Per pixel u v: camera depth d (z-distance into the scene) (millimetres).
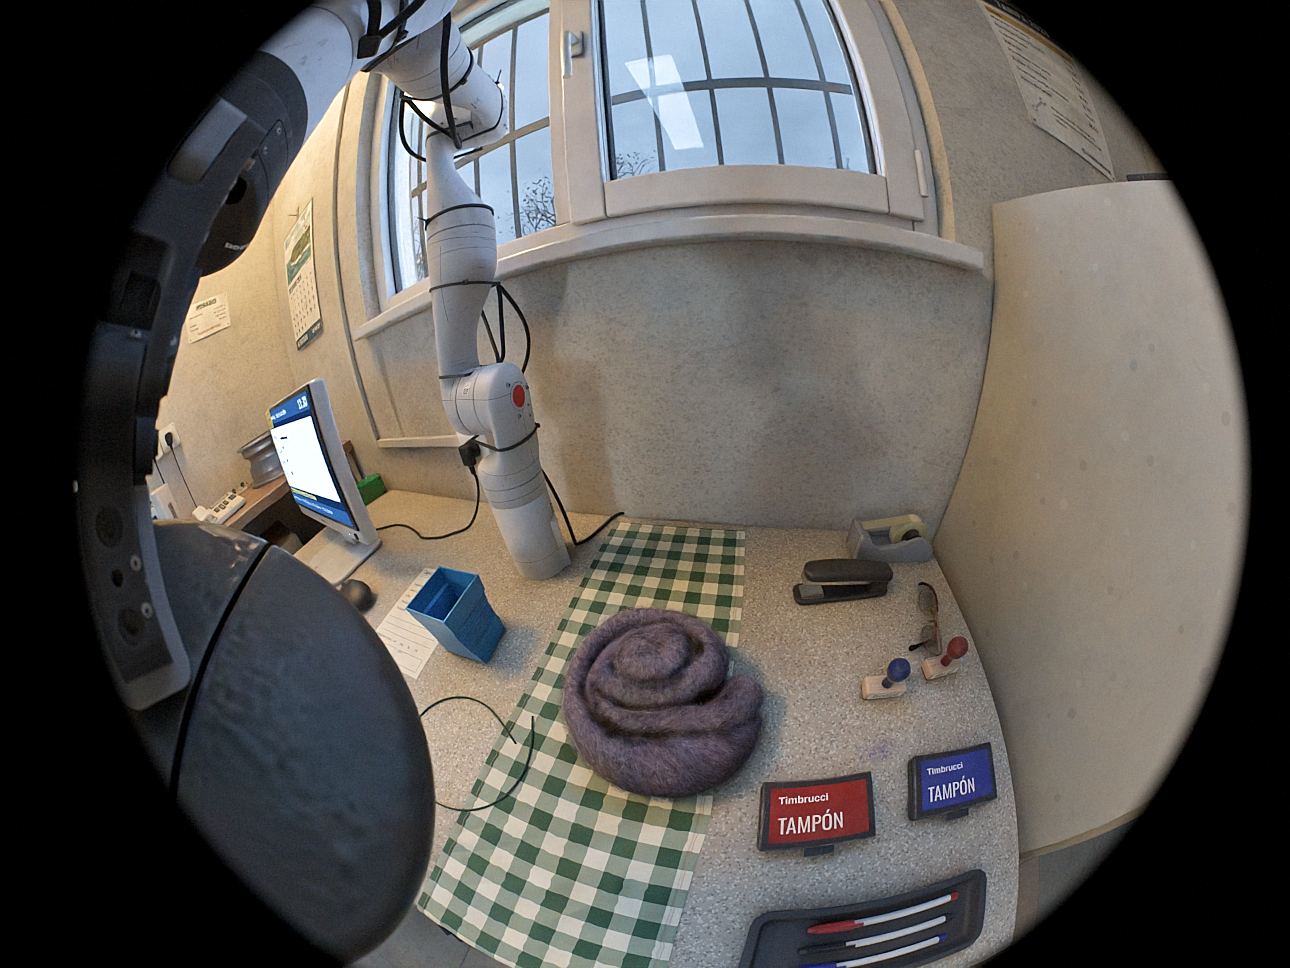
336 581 447
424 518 666
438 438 648
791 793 189
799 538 527
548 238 446
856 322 378
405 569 508
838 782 187
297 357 693
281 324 639
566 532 597
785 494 539
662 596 449
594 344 485
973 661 255
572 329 479
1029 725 138
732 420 497
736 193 344
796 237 319
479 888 99
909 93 167
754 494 553
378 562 522
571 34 179
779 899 101
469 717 279
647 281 420
